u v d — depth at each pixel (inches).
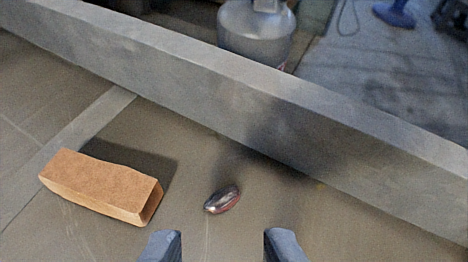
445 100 52.95
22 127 8.32
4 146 7.76
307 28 65.45
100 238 6.28
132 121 8.80
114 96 9.48
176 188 7.35
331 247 6.52
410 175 5.73
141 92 9.40
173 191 7.28
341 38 65.54
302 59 58.14
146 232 6.50
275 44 21.69
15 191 6.79
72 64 10.59
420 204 6.22
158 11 68.55
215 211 6.66
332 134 6.12
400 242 6.62
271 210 7.10
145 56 7.66
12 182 6.96
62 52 10.50
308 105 6.02
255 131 7.60
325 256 6.36
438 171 5.21
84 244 6.14
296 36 64.38
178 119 9.00
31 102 9.08
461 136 46.23
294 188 7.57
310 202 7.32
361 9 78.71
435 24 78.64
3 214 6.31
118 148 8.08
